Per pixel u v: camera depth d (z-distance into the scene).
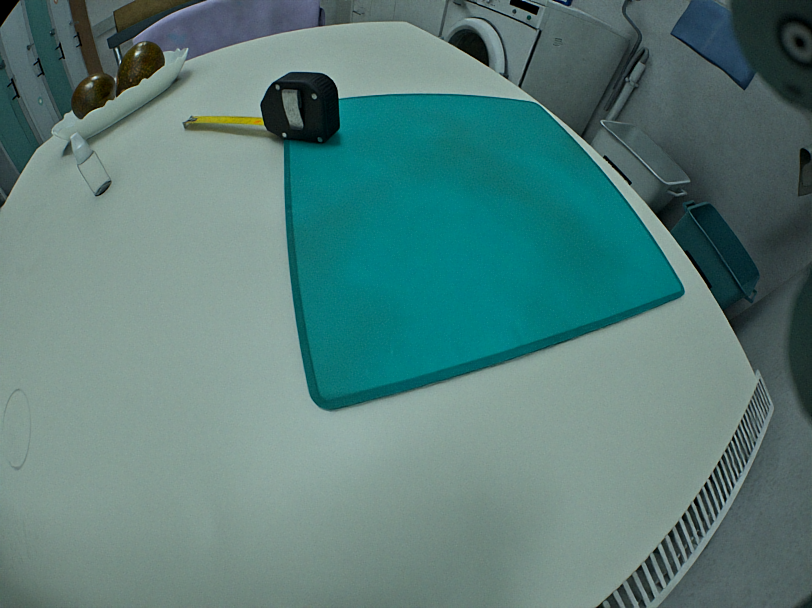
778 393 0.306
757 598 0.082
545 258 0.185
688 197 1.002
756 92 0.506
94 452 0.088
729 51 0.354
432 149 0.216
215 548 0.090
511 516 0.122
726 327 0.205
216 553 0.089
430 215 0.184
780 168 0.566
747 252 0.830
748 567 0.118
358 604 0.093
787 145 0.498
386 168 0.198
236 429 0.117
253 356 0.134
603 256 0.197
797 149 0.466
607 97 1.118
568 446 0.140
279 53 0.304
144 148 0.187
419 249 0.171
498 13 0.786
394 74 0.288
